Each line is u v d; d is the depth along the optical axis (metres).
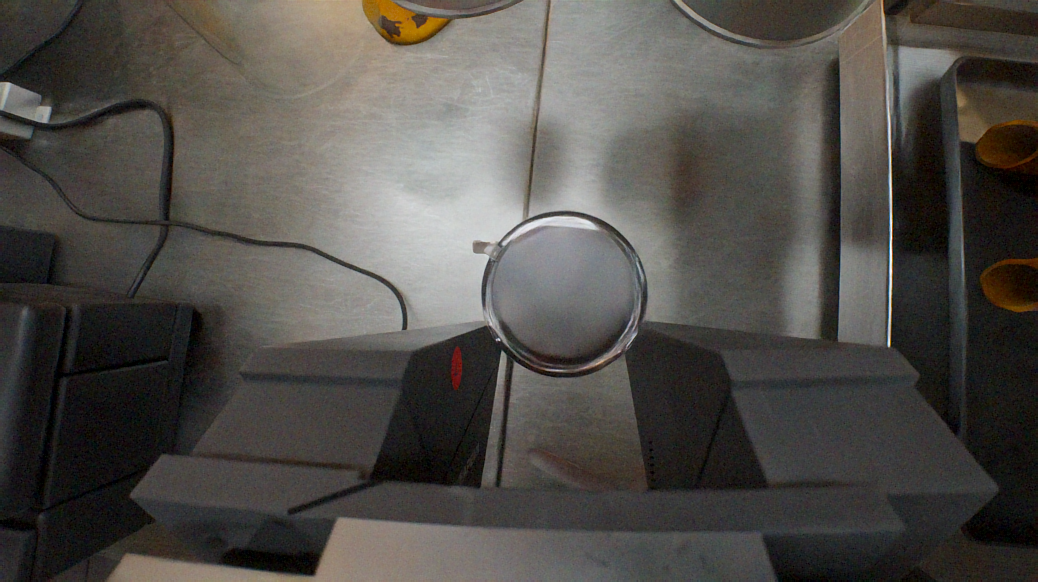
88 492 0.277
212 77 0.393
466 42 0.374
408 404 0.059
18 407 0.233
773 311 0.325
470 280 0.348
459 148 0.362
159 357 0.329
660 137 0.349
